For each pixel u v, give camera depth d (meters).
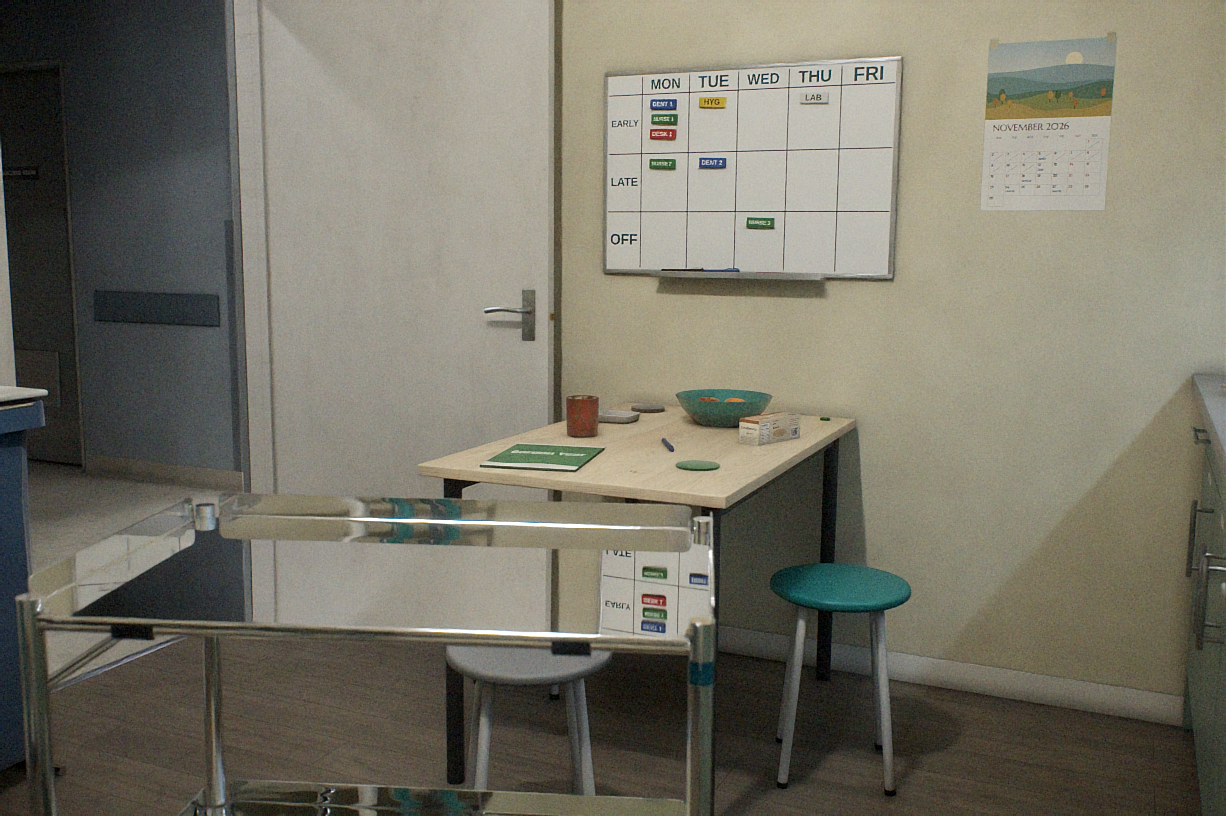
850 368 3.192
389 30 3.406
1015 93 2.926
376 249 3.519
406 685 3.167
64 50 5.679
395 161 3.456
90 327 5.842
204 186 5.418
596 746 2.796
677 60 3.288
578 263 3.498
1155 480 2.905
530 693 3.120
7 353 2.824
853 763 2.718
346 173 3.524
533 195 3.305
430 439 3.536
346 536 1.472
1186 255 2.813
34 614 1.155
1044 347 2.975
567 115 3.451
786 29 3.148
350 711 2.989
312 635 1.138
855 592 2.554
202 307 5.497
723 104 3.222
